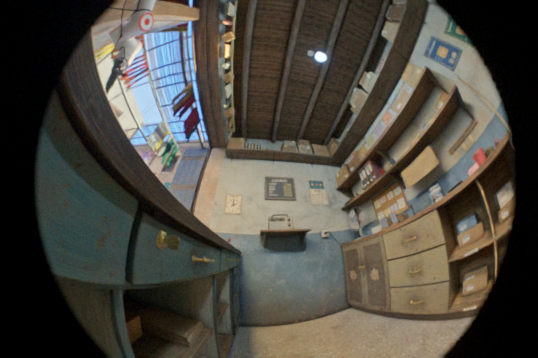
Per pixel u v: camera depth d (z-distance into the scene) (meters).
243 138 1.930
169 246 0.155
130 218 0.096
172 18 0.255
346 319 0.758
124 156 0.078
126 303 0.181
